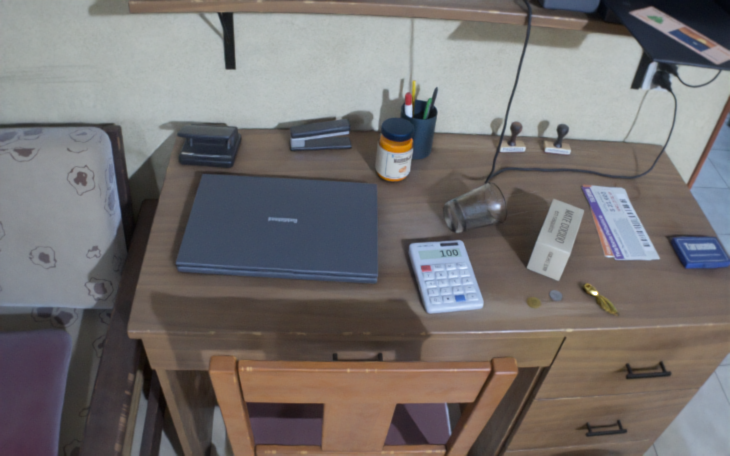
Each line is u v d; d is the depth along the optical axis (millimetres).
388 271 1078
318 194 1167
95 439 1004
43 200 1181
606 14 868
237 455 967
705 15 881
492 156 1338
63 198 1184
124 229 1376
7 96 1252
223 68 1257
